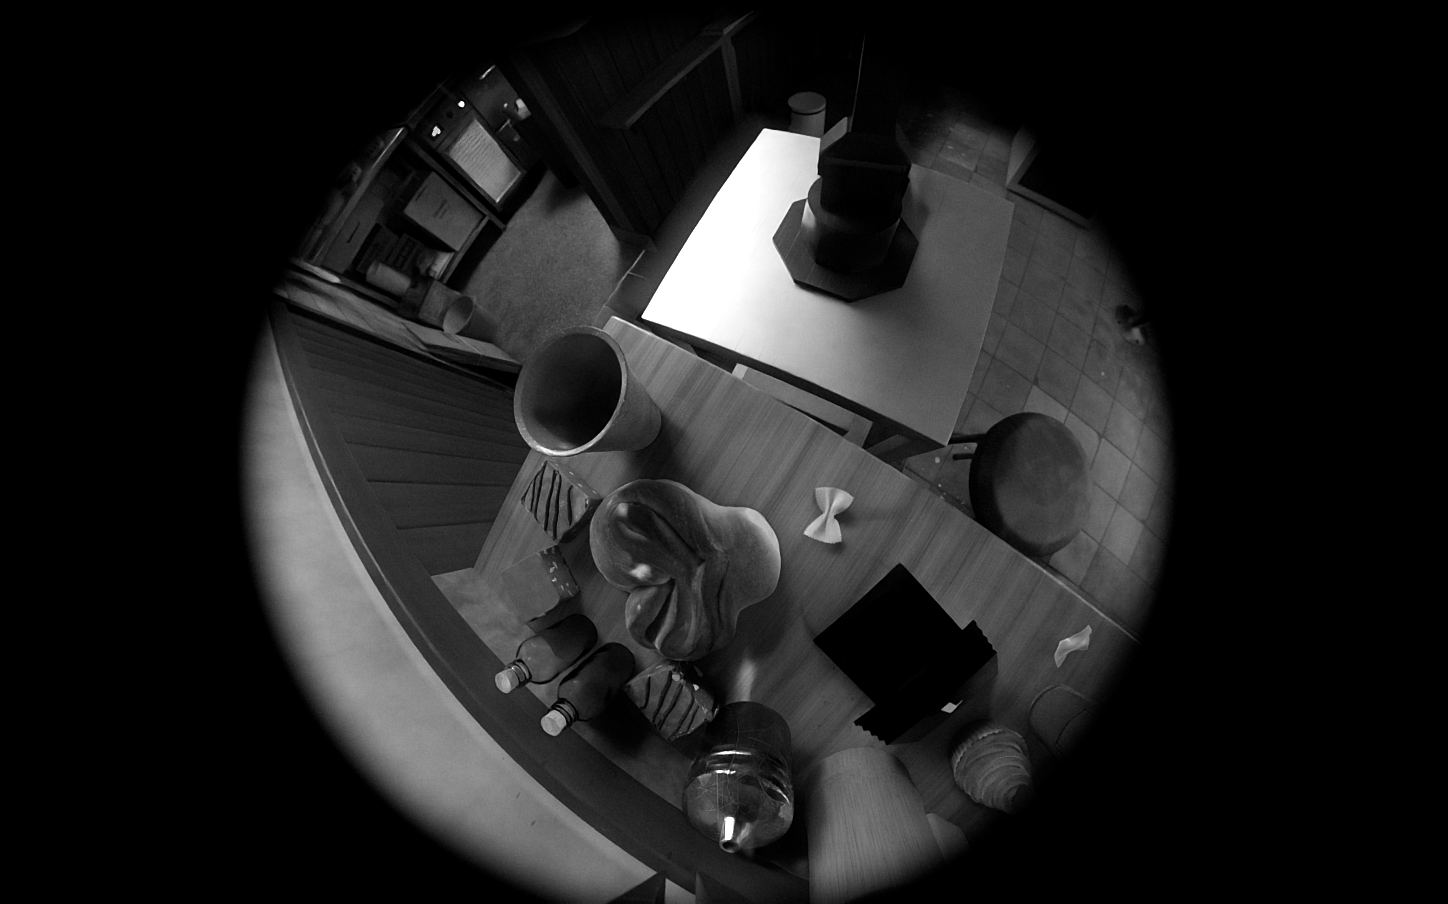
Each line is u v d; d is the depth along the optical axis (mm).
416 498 363
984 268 357
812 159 429
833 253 368
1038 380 958
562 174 1424
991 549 210
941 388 362
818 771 211
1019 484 468
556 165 1357
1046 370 952
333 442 300
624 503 234
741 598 215
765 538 224
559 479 263
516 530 302
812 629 235
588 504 256
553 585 257
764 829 144
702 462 267
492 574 305
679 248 1333
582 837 147
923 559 222
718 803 152
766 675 239
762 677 239
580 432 238
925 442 380
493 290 1580
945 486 1018
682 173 1144
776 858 173
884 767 188
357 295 1173
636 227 1220
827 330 401
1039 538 450
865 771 186
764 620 244
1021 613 198
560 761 180
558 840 138
